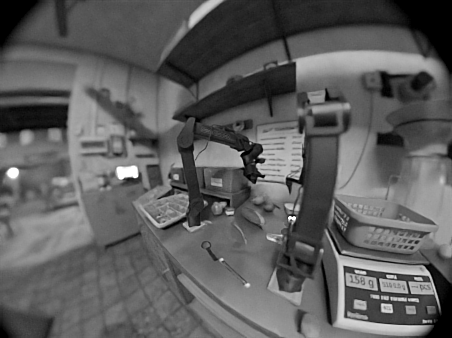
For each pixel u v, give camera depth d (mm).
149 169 1623
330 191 121
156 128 1680
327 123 113
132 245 1147
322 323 77
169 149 1501
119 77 967
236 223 470
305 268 149
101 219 936
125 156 1340
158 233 390
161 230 412
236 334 336
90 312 288
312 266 142
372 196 307
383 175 255
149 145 1635
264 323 111
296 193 599
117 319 338
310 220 144
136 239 1276
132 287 625
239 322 241
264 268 235
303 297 139
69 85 497
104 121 1010
